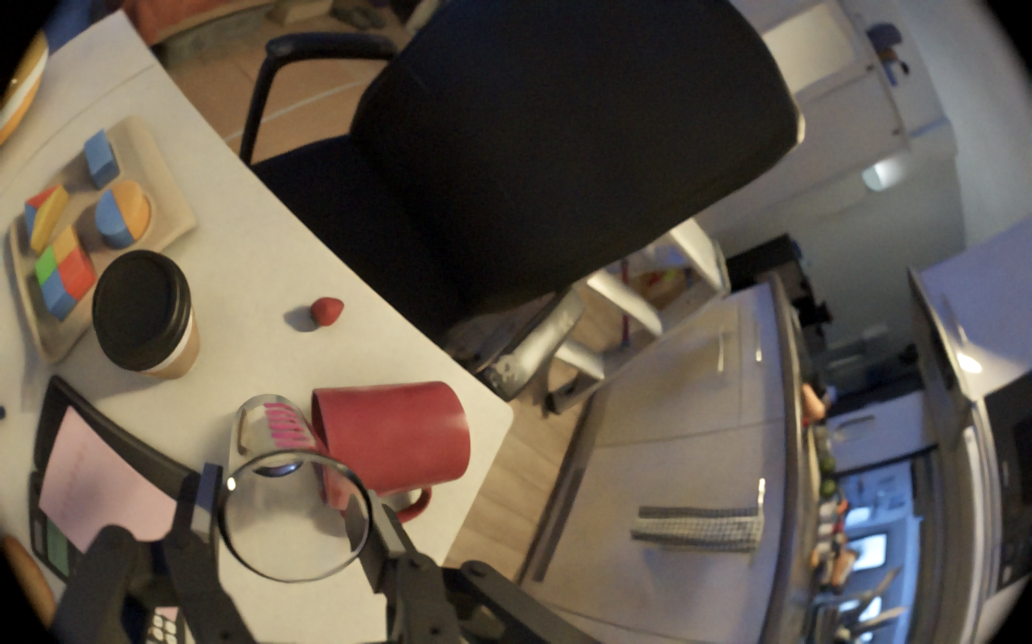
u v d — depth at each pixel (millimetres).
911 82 754
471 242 563
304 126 922
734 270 2143
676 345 1308
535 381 1386
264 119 824
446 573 90
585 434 1425
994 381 304
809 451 720
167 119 181
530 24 390
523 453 1242
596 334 1733
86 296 114
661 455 1004
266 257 244
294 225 267
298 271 261
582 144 456
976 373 383
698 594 593
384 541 89
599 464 1171
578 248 497
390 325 305
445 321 625
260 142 806
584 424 1476
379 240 593
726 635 462
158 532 116
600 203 475
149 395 152
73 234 94
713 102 349
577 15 365
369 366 281
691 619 552
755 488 693
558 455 1343
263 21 940
